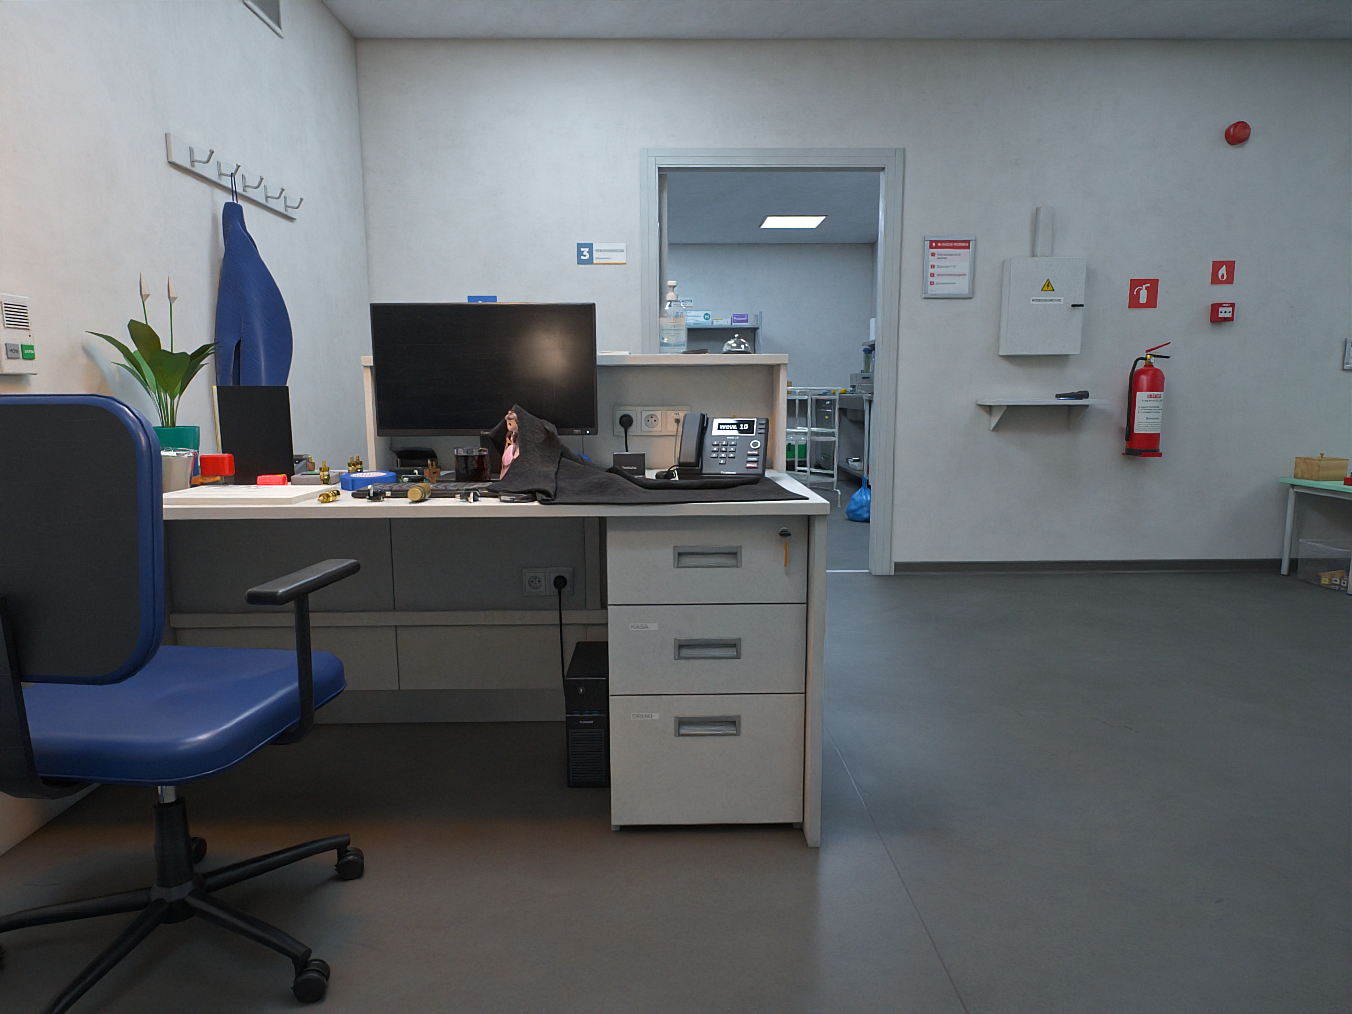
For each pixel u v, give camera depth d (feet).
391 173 13.258
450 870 5.580
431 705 8.044
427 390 6.685
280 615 7.806
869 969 4.609
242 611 7.878
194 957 4.738
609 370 7.609
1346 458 14.186
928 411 13.951
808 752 5.803
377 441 7.275
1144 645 10.354
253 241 9.023
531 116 13.169
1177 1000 4.366
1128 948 4.771
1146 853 5.741
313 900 5.260
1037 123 13.312
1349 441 14.144
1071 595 12.857
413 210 13.345
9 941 4.886
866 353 31.128
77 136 6.743
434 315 6.600
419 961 4.693
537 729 7.888
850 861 5.660
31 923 4.612
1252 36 13.079
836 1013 4.286
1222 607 12.115
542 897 5.277
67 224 6.620
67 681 3.647
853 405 25.879
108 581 3.592
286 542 7.790
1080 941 4.833
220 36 8.966
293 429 10.672
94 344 6.924
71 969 4.646
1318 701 8.490
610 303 13.608
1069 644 10.409
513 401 6.709
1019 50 13.148
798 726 5.909
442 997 4.414
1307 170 13.488
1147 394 13.438
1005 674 9.333
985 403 13.543
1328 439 14.133
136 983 4.533
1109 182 13.463
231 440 6.440
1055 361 13.865
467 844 5.898
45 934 4.947
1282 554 14.412
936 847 5.828
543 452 6.083
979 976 4.550
